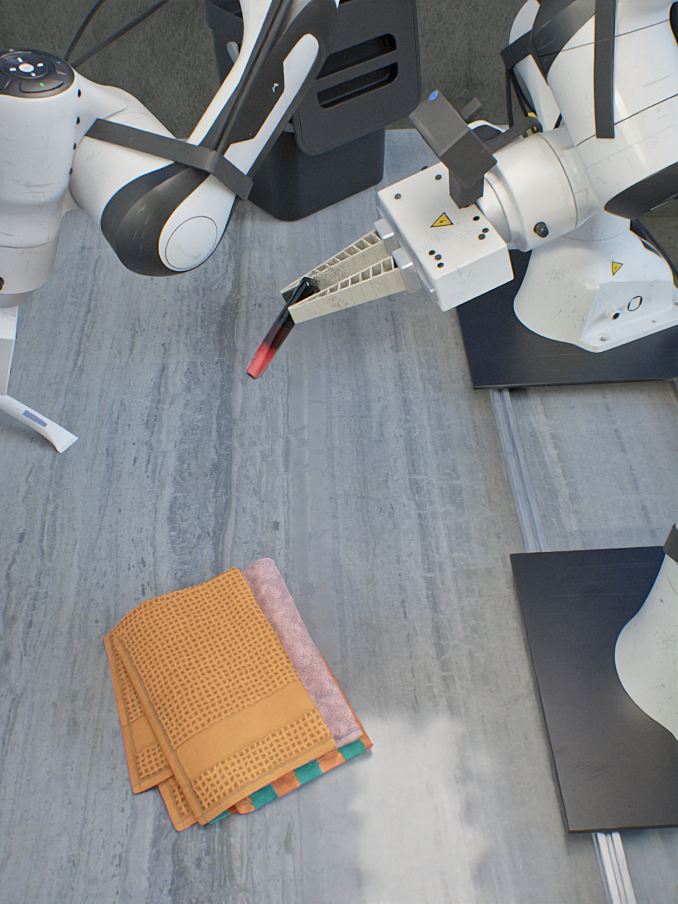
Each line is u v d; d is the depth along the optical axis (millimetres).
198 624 931
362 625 976
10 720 909
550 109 1091
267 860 811
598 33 692
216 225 769
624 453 1139
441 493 1100
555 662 910
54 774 870
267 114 747
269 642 910
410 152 1657
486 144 828
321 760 864
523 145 813
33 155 718
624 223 1158
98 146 760
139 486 1119
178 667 897
